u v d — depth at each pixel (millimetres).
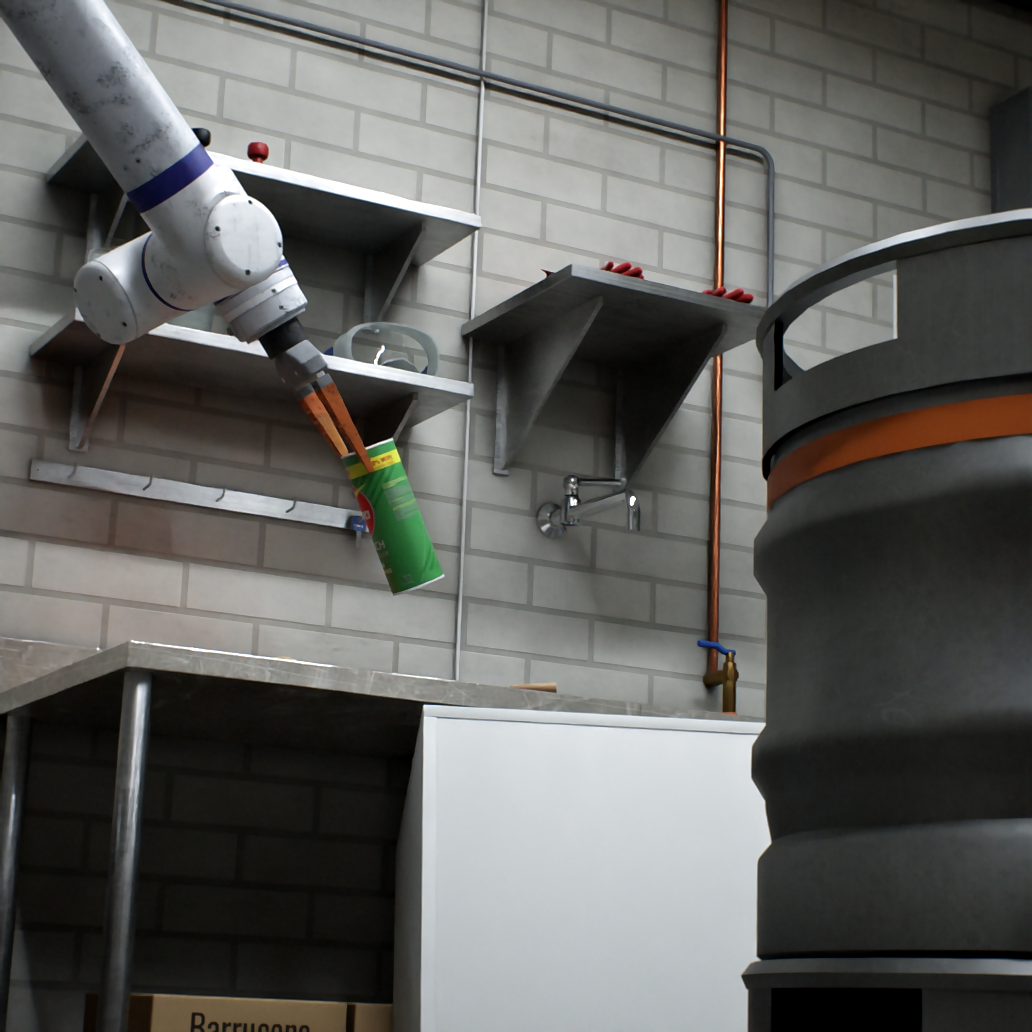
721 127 3665
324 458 3201
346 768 3124
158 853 2962
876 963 1027
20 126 3065
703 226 3631
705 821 2328
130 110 2264
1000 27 4067
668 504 3488
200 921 2973
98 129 2273
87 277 2407
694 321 3242
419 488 3270
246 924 3005
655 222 3583
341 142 3318
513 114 3485
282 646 3111
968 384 1066
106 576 3001
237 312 2517
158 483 3060
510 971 2196
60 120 3097
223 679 2470
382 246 3264
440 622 3244
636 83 3619
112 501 3026
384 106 3368
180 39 3216
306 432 3195
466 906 2232
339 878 3086
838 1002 1286
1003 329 1056
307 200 3092
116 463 3040
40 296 3032
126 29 3176
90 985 2882
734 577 3525
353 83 3349
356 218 3154
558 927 2232
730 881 2289
